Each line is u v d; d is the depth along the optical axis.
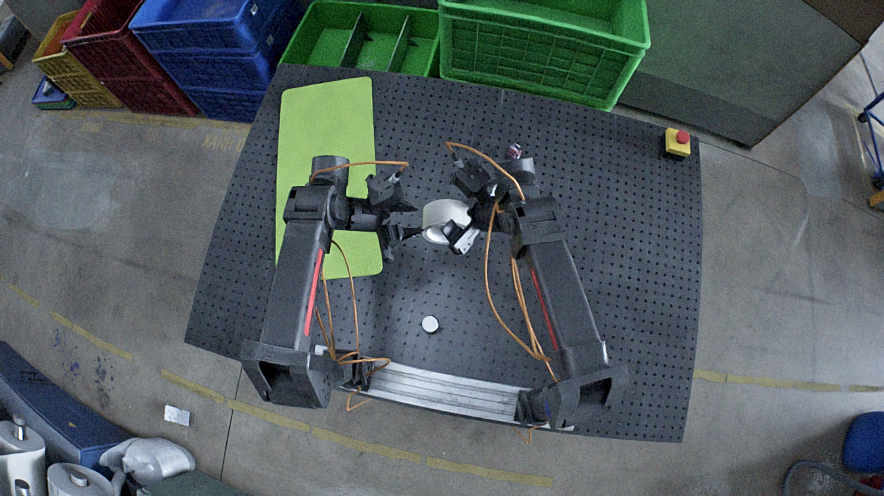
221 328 0.942
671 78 1.622
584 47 1.065
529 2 1.373
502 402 0.856
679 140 0.979
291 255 0.518
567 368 0.450
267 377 0.512
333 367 0.532
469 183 0.646
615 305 0.946
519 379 0.906
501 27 1.072
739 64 1.374
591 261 0.974
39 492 0.820
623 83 1.153
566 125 1.072
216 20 1.189
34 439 0.927
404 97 1.100
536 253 0.519
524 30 1.049
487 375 0.910
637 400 0.885
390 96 1.102
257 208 1.022
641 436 0.861
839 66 1.070
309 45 1.652
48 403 1.255
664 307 0.941
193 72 1.548
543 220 0.540
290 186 1.033
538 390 0.724
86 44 1.338
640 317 0.936
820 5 0.877
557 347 0.474
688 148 0.996
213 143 1.939
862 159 1.908
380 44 1.693
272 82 1.128
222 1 1.440
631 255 0.977
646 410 0.877
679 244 0.982
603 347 0.452
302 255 0.518
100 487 0.947
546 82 1.263
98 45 1.343
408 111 1.088
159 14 1.371
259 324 0.945
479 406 0.861
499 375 0.910
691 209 1.007
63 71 1.622
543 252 0.518
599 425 0.873
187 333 0.938
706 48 1.375
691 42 1.379
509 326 0.938
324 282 0.659
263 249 0.993
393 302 0.956
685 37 1.367
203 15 1.423
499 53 1.169
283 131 1.077
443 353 0.925
